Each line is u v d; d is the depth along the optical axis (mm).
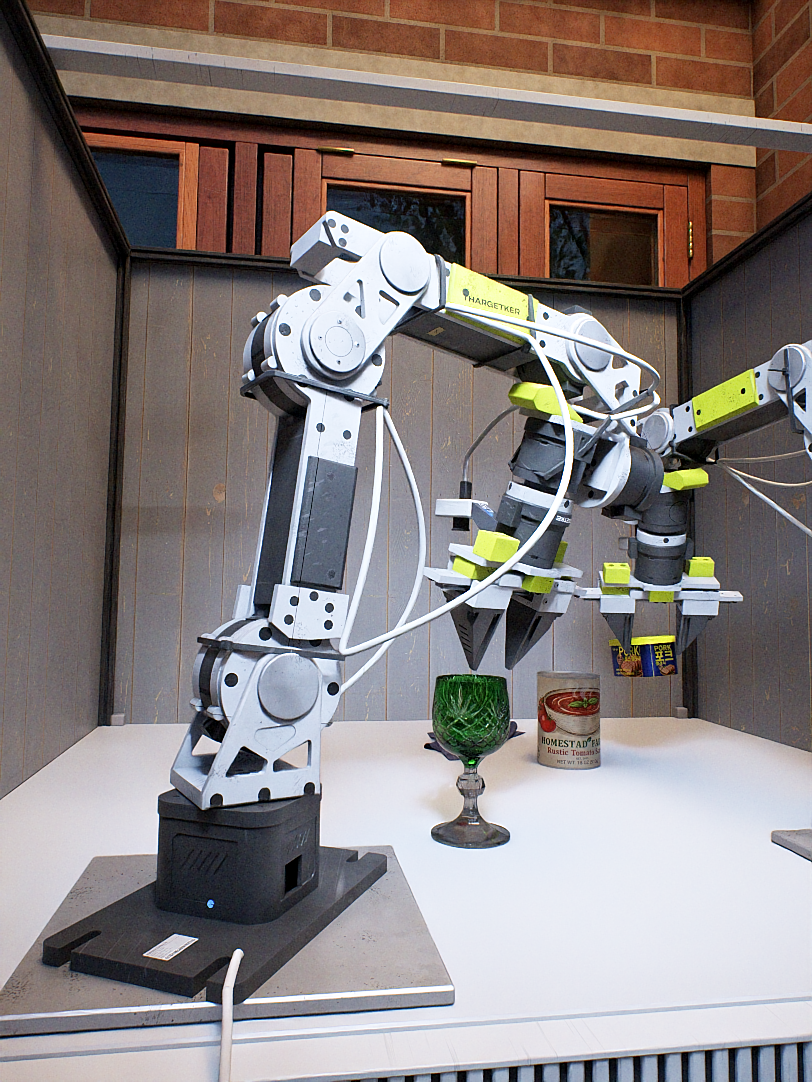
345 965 428
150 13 1466
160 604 1271
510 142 1560
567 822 738
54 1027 376
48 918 508
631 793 850
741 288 1284
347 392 527
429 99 900
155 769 935
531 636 702
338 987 404
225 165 1491
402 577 1337
